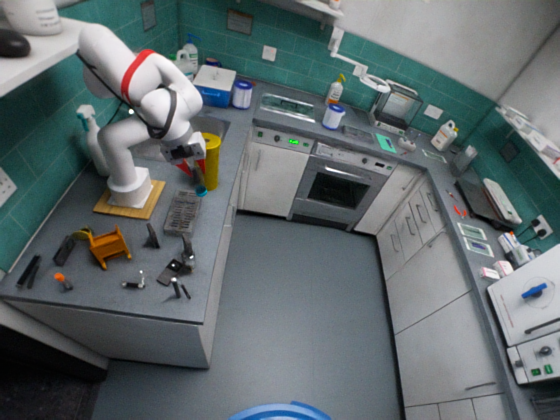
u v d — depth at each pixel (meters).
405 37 1.479
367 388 1.697
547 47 1.419
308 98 1.752
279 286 1.919
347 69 1.661
